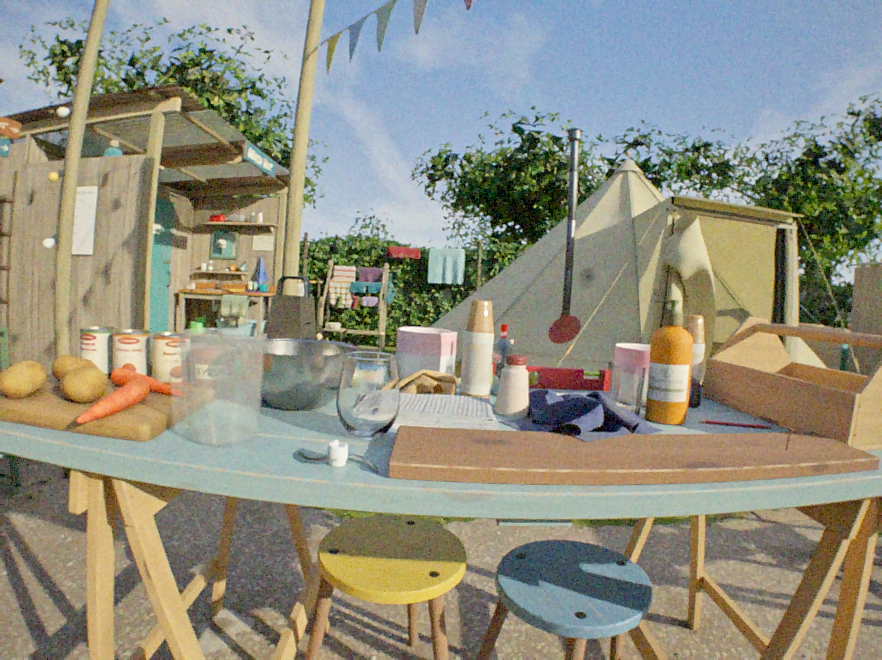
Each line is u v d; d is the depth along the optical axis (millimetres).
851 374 855
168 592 558
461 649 1124
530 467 518
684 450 587
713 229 3475
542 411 850
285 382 715
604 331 3103
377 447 616
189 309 5839
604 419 732
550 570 844
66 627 939
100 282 2892
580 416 727
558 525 516
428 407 792
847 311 7861
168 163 4253
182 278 5609
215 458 518
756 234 3040
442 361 1044
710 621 1192
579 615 699
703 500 496
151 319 4917
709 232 3522
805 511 621
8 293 2881
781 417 778
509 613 1292
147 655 762
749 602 1262
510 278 4312
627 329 3029
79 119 1708
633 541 1154
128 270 2888
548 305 3522
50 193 2839
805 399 719
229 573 1366
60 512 1510
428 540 948
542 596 757
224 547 1128
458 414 757
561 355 3089
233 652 1013
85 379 579
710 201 2663
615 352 986
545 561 877
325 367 735
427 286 7791
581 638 671
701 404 975
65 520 1463
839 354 4323
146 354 820
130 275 2891
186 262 5679
